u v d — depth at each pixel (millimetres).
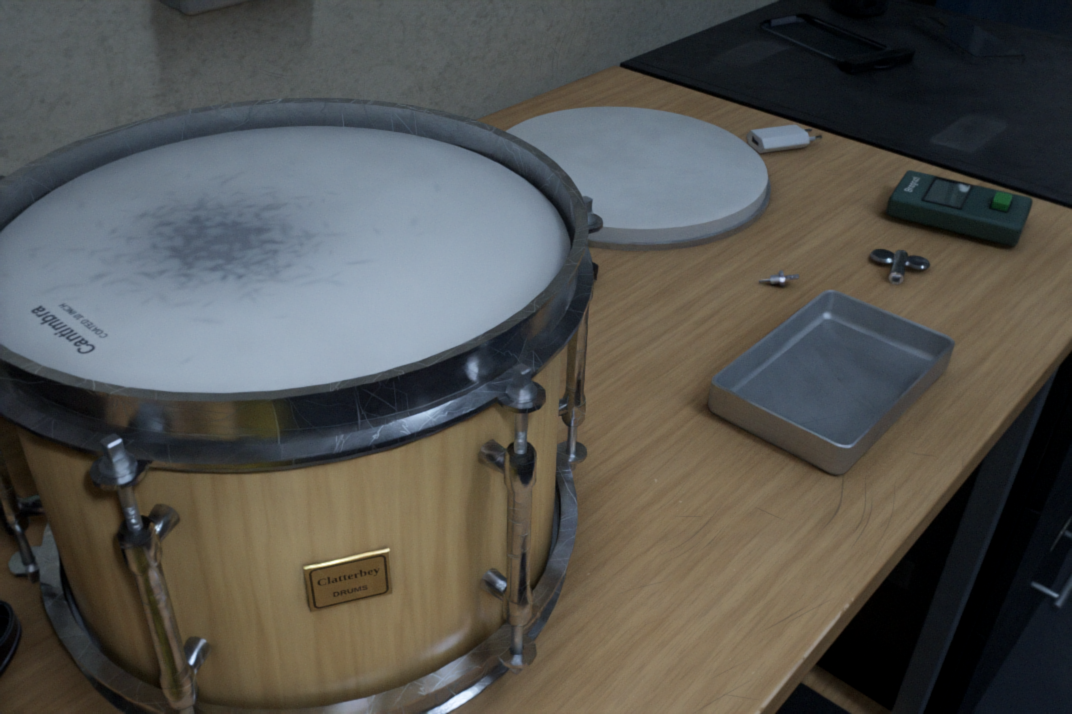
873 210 914
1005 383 704
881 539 579
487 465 418
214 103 845
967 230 866
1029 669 1610
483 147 542
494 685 492
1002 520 1127
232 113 553
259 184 501
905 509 599
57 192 488
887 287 806
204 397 344
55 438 362
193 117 545
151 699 449
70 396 356
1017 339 750
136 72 782
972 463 648
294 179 506
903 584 1260
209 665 439
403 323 404
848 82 1179
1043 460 1066
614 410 669
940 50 1281
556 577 513
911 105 1125
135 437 358
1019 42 1315
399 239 459
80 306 408
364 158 528
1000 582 1165
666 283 802
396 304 415
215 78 836
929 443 649
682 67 1206
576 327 430
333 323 402
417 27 980
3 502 485
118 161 518
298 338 393
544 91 1163
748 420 647
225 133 550
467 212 482
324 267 437
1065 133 1071
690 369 708
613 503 597
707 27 1368
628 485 610
